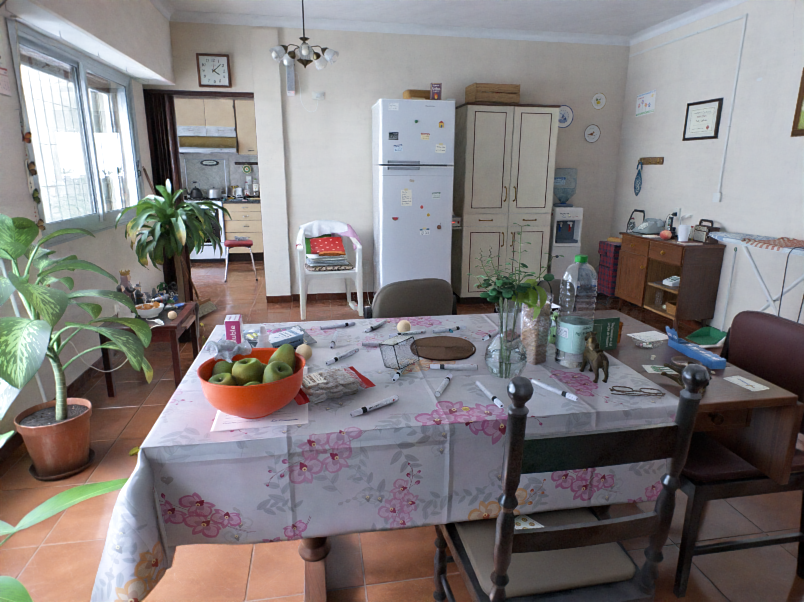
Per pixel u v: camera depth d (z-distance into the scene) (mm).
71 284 2402
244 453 1117
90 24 2857
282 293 5205
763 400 1347
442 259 4725
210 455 1107
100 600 1053
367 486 1195
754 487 1596
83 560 1789
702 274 4139
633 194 5274
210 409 1257
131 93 4269
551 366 1550
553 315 1728
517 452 922
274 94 4739
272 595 1649
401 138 4396
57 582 1693
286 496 1163
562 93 5238
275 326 1918
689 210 4494
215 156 7525
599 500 1324
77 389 3122
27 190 2678
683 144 4538
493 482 1255
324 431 1151
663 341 1788
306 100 4832
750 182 3856
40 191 2793
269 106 4757
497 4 4180
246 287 5862
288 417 1218
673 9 4273
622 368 1536
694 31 4360
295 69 4750
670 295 4627
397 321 1987
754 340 1821
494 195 4943
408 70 4925
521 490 1273
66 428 2202
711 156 4224
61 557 1802
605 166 5512
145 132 4610
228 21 4548
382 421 1200
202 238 3908
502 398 1331
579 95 5274
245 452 1117
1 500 2104
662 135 4805
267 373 1160
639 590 1131
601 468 1298
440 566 1460
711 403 1320
